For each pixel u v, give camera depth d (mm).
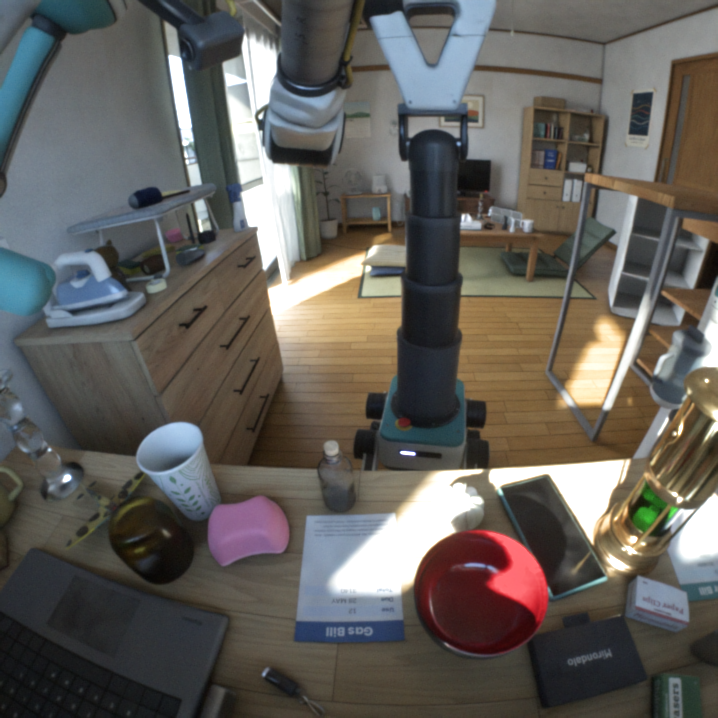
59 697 209
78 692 217
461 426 938
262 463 1378
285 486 452
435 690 248
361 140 3890
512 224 2559
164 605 302
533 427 1451
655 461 269
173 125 1374
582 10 2185
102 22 92
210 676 255
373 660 274
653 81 2386
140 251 1261
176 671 249
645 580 280
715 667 207
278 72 256
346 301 2584
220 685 252
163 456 400
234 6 121
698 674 208
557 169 3679
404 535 386
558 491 413
